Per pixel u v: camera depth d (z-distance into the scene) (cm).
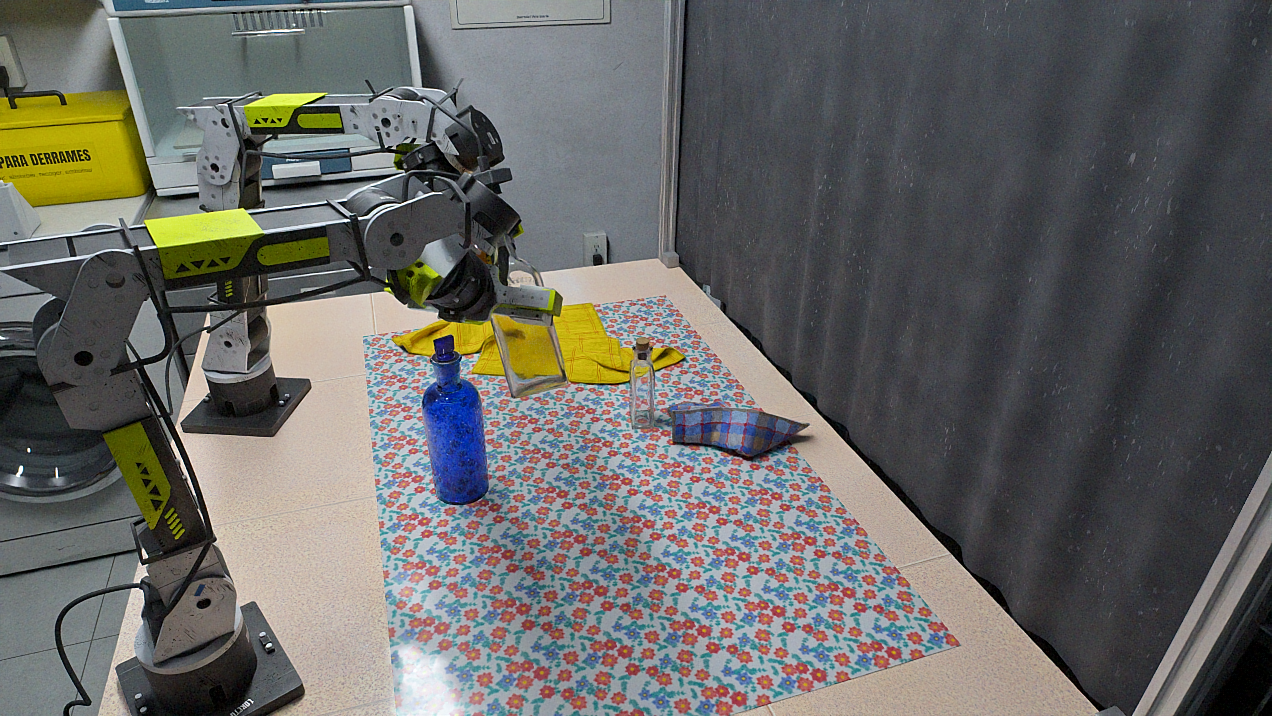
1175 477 66.6
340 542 97.3
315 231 63.1
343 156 94.5
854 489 107.2
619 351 136.5
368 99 91.6
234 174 99.3
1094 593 77.7
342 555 95.4
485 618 87.2
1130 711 75.2
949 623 87.3
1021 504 86.1
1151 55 63.6
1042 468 82.4
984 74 81.5
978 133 83.5
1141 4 63.2
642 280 165.0
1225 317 60.8
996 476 87.6
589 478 108.5
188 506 66.5
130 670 78.7
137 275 56.8
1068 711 77.7
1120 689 75.9
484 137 93.6
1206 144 60.0
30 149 165.0
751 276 141.6
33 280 53.3
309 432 117.2
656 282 164.2
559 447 114.6
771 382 130.8
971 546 93.3
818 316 121.3
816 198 114.7
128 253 55.8
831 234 114.4
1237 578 58.9
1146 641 72.3
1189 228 62.7
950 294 91.6
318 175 182.1
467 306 78.3
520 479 108.2
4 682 165.0
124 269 56.1
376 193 69.1
